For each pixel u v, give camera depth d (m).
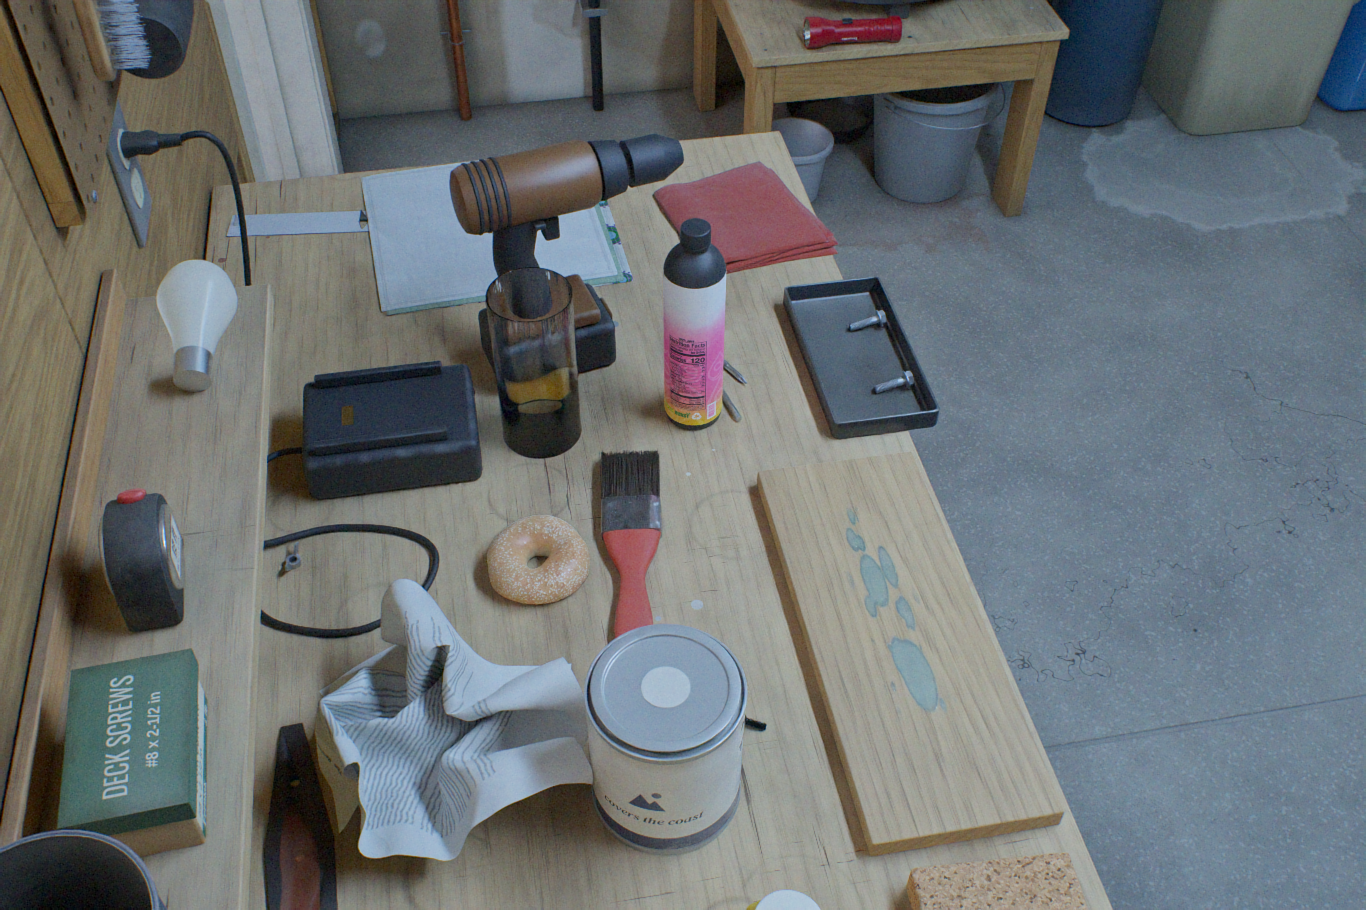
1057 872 0.902
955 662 1.035
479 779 0.916
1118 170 3.118
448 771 0.941
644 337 1.326
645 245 1.430
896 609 1.070
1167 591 2.252
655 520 1.137
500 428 1.236
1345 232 2.955
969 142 2.926
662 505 1.171
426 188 1.496
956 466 2.452
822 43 2.586
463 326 1.336
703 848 0.945
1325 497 2.403
